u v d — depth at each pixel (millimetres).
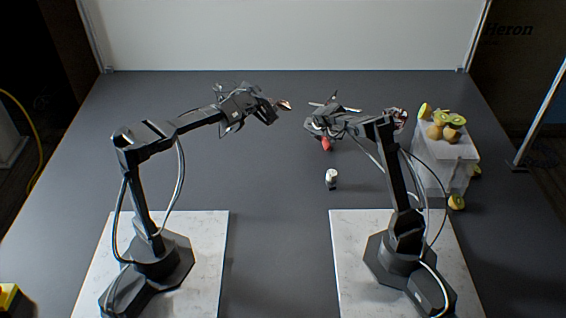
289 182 1480
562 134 2874
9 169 2620
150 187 1457
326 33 1908
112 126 1702
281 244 1288
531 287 1188
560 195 2499
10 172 2604
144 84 1929
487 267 1234
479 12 1847
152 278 1161
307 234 1316
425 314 1100
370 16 1857
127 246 1258
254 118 1749
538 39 2504
